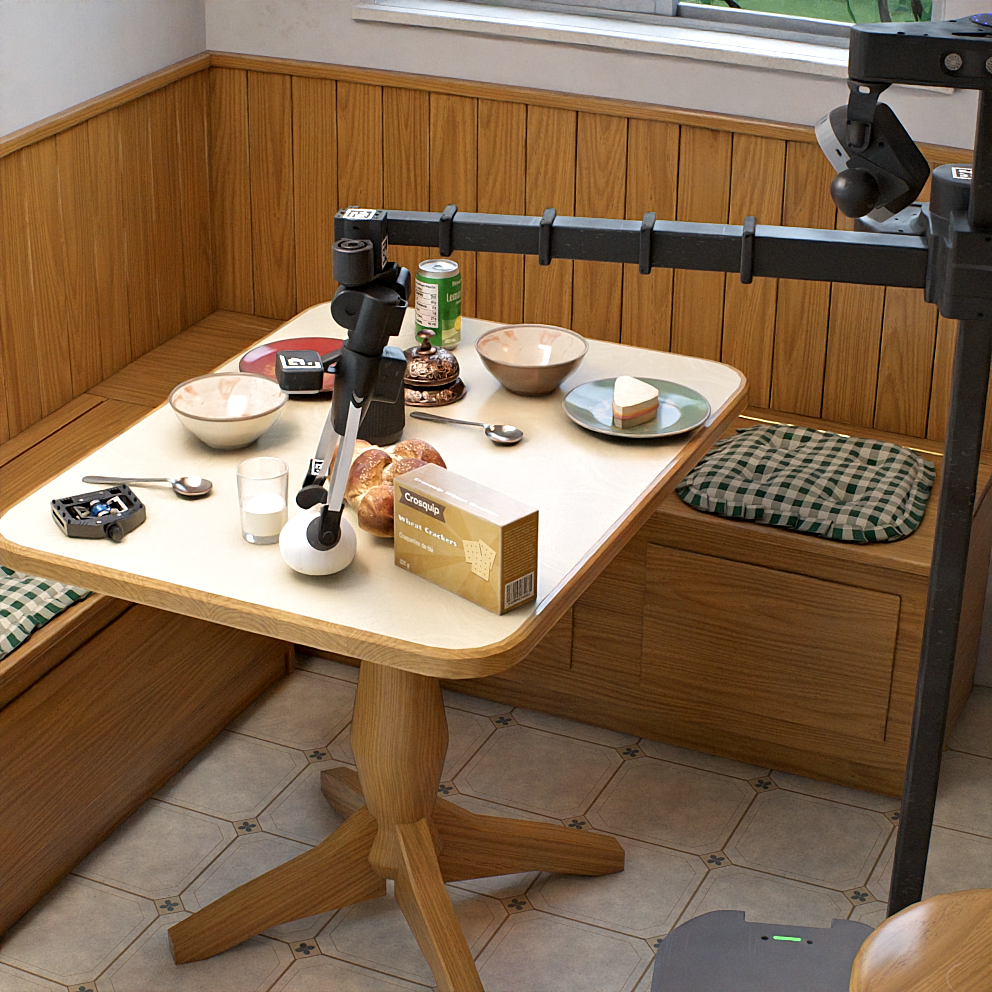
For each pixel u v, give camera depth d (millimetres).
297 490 2576
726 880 3104
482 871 3023
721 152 3411
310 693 3576
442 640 2248
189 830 3201
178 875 3094
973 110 3220
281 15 3671
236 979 2876
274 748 3417
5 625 2813
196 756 3391
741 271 2214
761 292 3482
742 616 3243
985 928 1984
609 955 2939
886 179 2025
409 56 3599
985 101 2066
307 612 2299
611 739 3457
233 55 3712
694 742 3417
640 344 3617
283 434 2726
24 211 3324
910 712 3192
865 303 3411
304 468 2633
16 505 2528
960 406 2212
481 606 2314
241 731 3462
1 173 3246
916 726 2390
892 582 3116
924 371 3414
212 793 3295
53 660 2893
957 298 2141
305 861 2930
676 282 3540
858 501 3193
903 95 3259
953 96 3225
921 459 3345
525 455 2676
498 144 3576
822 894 3071
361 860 2937
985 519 3355
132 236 3635
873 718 3217
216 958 2917
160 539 2452
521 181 3586
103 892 3050
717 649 3286
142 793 3249
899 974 1920
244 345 3799
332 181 3744
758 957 2683
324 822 3229
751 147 3385
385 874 2940
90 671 2978
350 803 3136
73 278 3493
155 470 2623
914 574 3096
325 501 2396
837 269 2203
